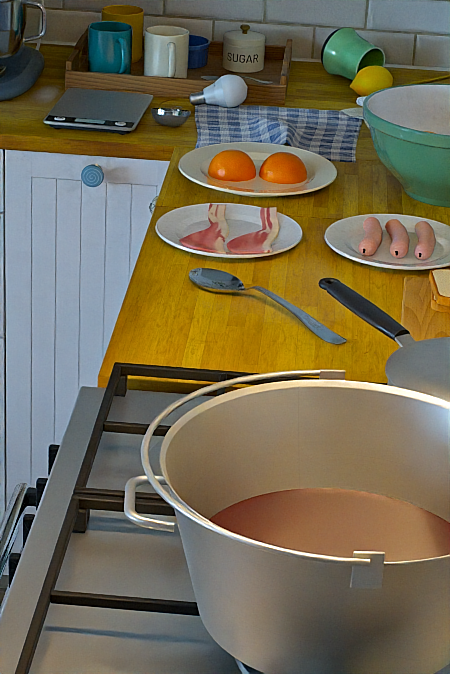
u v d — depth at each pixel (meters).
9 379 3.005
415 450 1.561
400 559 1.480
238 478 1.552
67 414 3.025
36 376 2.999
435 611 1.341
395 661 1.364
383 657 1.356
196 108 2.978
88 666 1.470
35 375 2.998
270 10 3.285
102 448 1.836
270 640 1.363
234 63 3.180
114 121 2.834
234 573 1.343
